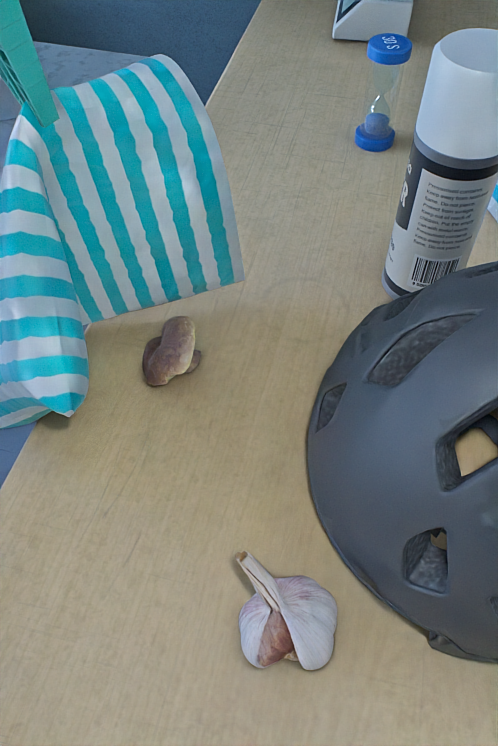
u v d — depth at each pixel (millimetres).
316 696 348
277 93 742
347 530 342
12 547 401
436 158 420
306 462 438
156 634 368
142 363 493
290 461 438
